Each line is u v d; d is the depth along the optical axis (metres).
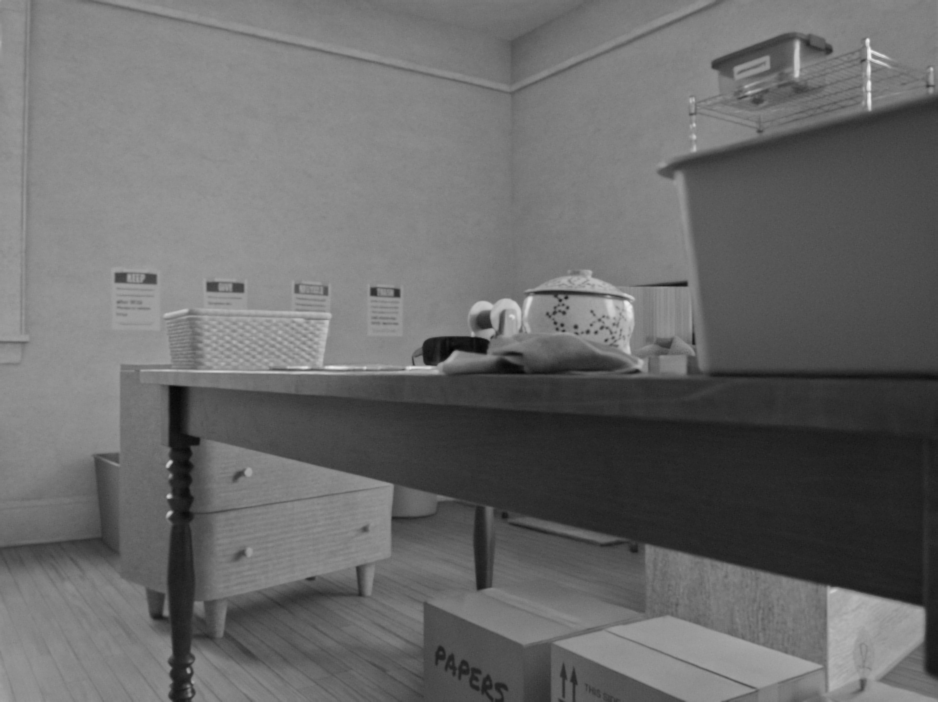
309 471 2.529
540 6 4.571
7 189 3.501
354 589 2.849
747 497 0.573
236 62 4.095
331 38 4.387
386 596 2.762
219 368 1.642
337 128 4.401
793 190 0.508
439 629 1.806
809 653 1.770
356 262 4.455
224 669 2.086
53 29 3.625
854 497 0.507
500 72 5.014
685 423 0.619
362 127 4.485
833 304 0.492
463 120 4.857
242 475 2.346
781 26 3.489
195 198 3.975
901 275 0.458
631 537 0.664
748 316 0.541
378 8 4.548
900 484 0.484
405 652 2.218
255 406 1.373
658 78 4.067
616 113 4.309
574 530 3.741
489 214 4.953
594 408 0.608
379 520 2.748
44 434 3.589
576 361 0.740
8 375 3.513
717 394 0.516
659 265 4.059
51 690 1.934
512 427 0.795
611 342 0.912
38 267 3.585
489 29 4.889
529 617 1.736
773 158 0.517
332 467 1.126
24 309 3.526
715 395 0.517
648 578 2.048
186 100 3.954
